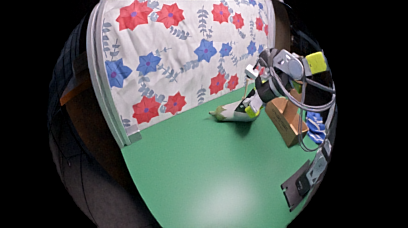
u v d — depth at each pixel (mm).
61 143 1125
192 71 423
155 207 238
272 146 363
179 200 257
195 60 406
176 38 327
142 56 303
